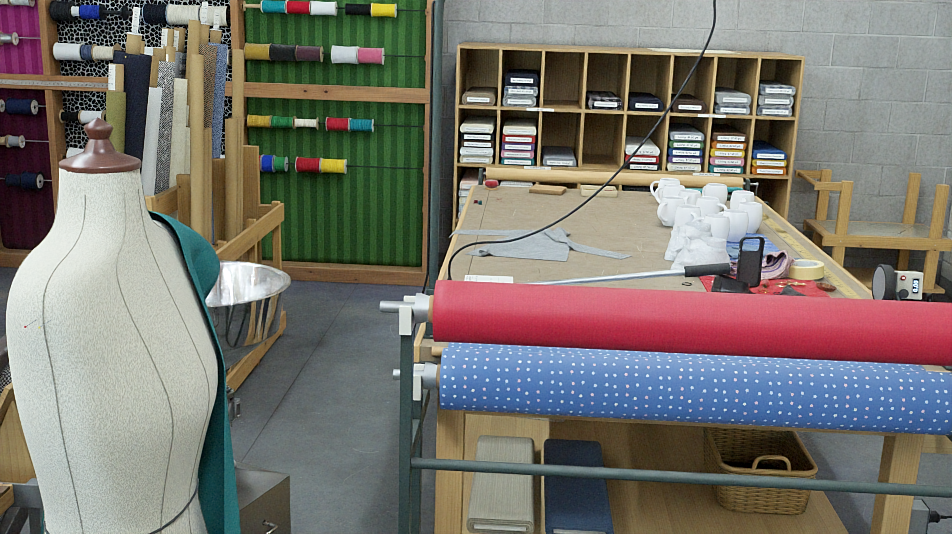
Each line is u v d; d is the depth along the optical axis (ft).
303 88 19.543
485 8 20.541
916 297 7.578
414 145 20.134
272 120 19.842
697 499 10.225
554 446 10.984
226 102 20.136
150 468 4.087
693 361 7.283
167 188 13.464
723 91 19.364
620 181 15.258
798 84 18.657
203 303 4.535
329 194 20.495
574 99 20.865
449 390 7.222
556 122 21.009
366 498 11.536
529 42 20.665
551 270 10.337
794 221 21.297
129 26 19.859
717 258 10.171
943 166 20.828
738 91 19.474
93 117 20.023
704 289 9.800
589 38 20.573
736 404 7.121
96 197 3.995
